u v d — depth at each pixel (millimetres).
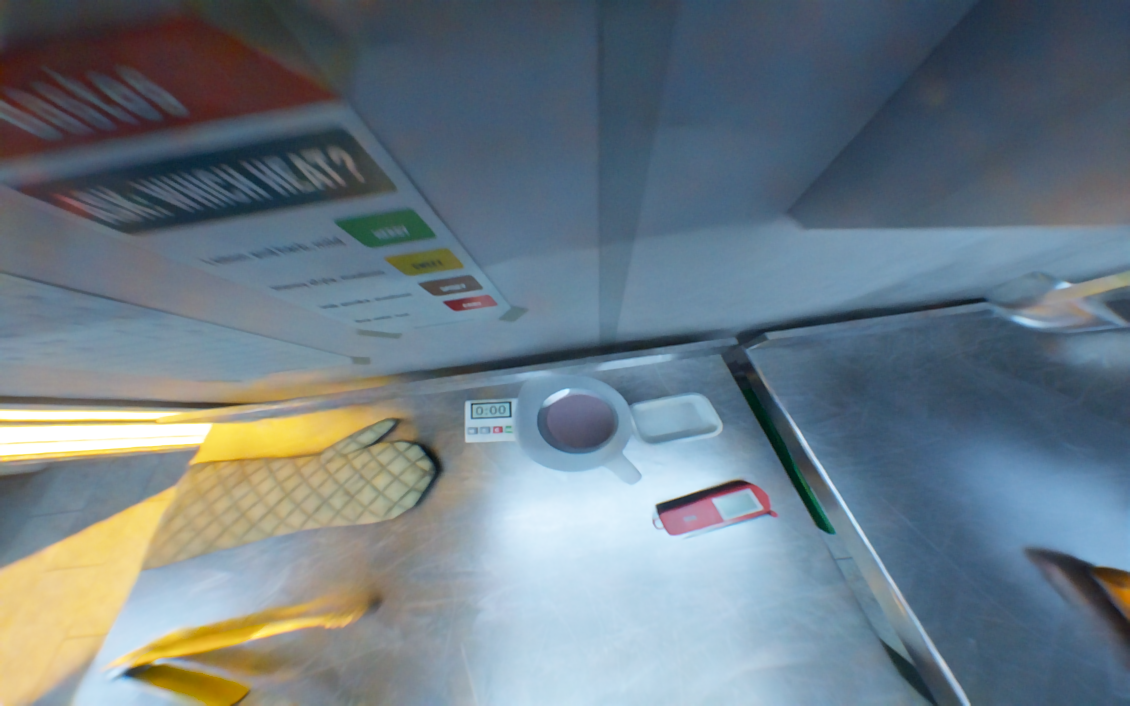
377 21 68
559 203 132
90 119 79
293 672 282
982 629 247
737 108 99
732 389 380
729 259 204
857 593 853
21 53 65
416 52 75
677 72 86
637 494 329
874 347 388
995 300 218
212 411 388
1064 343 363
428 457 366
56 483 1335
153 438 976
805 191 144
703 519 296
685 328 369
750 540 296
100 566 1126
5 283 136
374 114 87
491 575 305
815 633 257
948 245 227
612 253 176
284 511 338
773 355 398
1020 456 308
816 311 369
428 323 247
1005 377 350
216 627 308
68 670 966
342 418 422
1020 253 263
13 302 150
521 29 73
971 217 90
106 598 1066
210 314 189
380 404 427
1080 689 226
